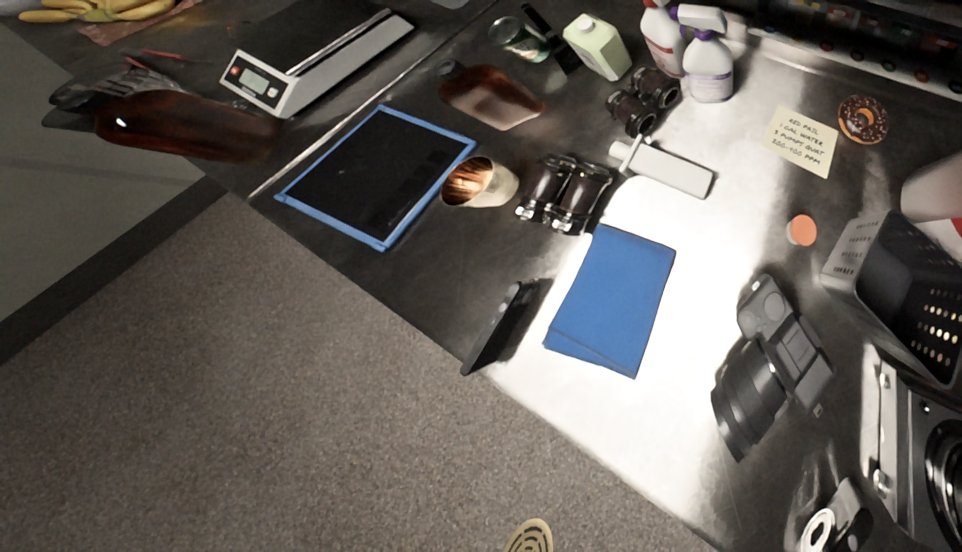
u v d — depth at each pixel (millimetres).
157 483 830
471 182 508
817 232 511
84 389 929
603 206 527
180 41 717
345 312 1051
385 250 474
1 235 902
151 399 921
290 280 1100
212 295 1069
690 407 389
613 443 369
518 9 809
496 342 399
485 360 388
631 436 373
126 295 1063
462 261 475
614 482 850
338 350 994
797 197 544
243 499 818
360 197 516
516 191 538
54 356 970
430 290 452
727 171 568
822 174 568
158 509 805
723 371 379
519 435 897
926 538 295
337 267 467
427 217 510
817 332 435
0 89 848
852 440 376
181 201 1171
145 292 1069
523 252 484
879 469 363
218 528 790
